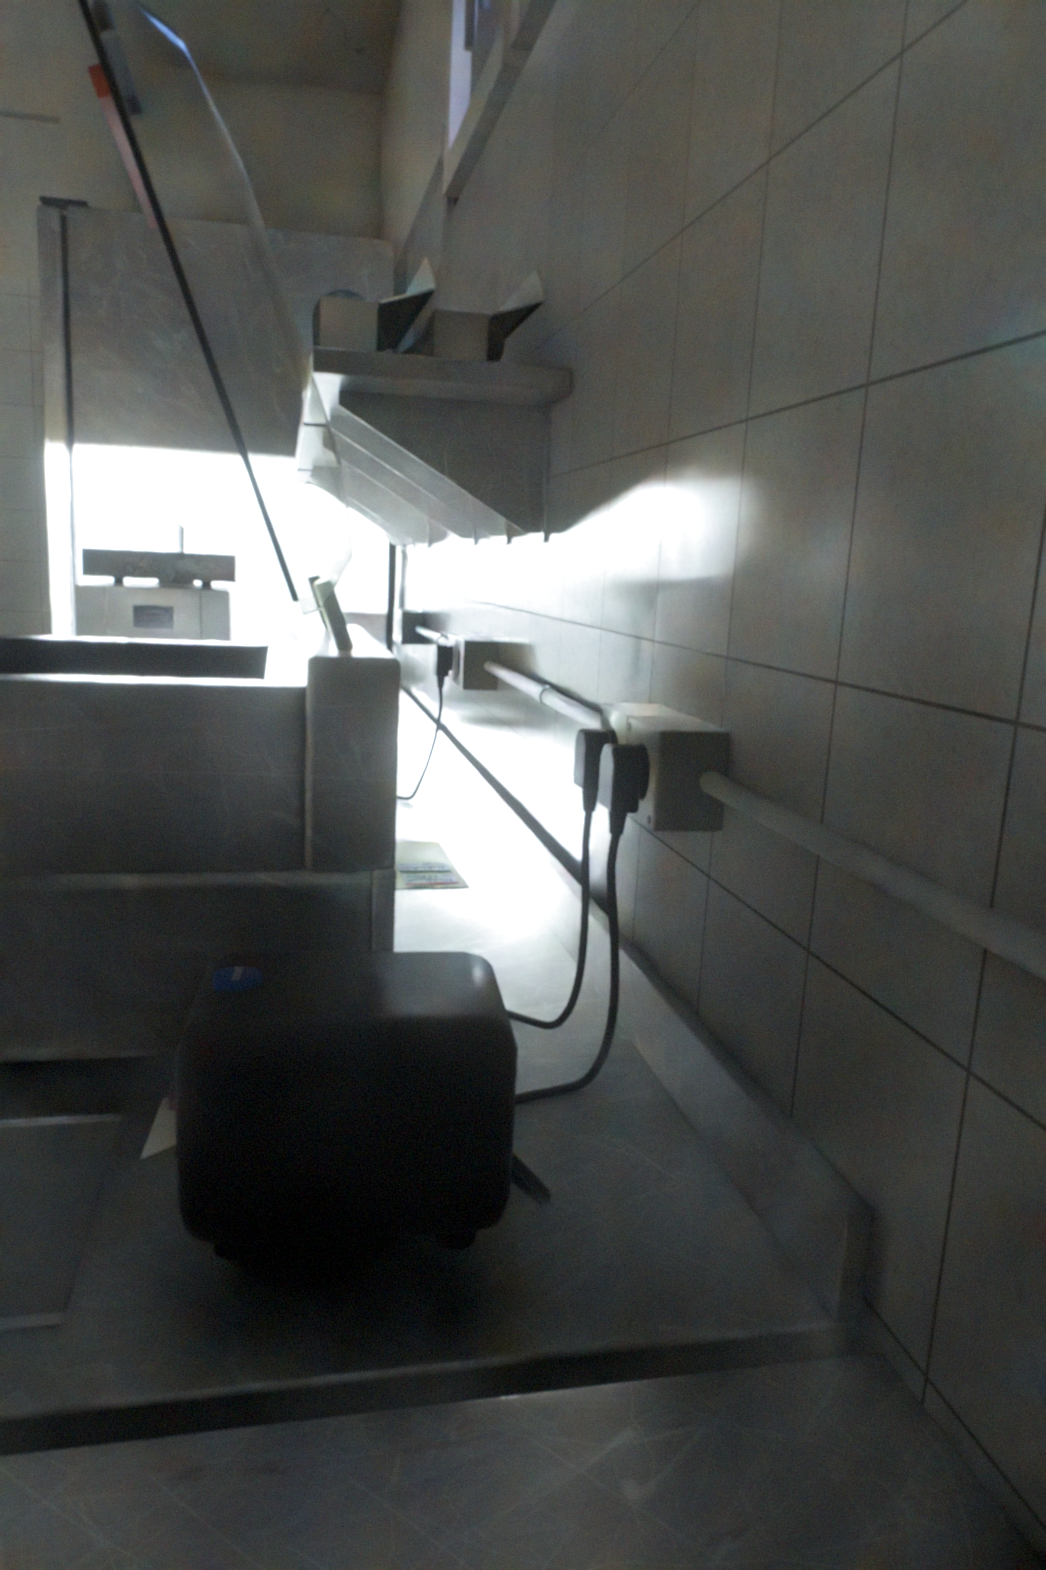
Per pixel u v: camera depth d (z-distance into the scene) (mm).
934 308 497
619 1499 427
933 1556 409
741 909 704
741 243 706
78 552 2619
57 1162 641
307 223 3292
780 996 648
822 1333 534
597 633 1026
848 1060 571
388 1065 536
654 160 872
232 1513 412
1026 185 436
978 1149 464
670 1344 517
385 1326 517
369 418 1168
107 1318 513
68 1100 713
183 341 2572
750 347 692
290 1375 483
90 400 2557
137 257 2516
